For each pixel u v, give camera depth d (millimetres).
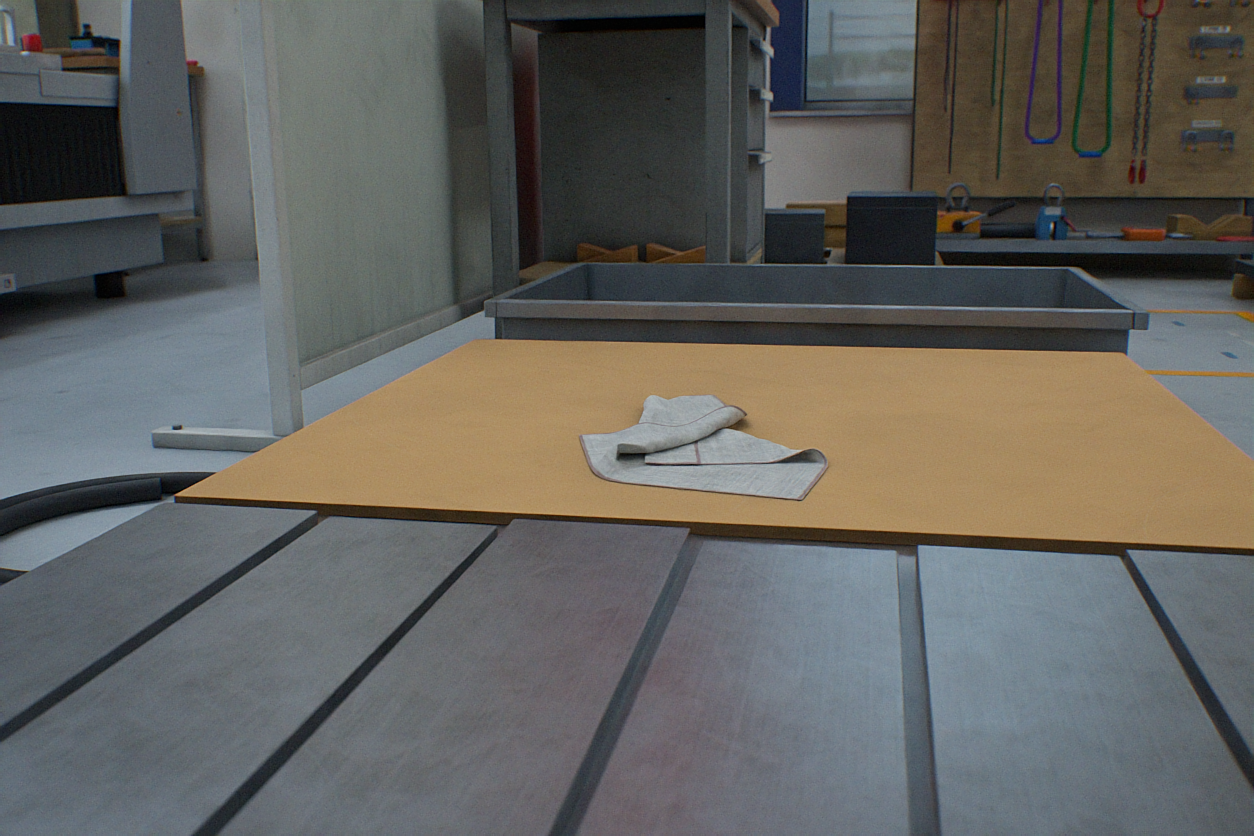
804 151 4793
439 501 1047
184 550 918
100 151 3697
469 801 563
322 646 739
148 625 775
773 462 1156
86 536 1566
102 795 570
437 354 2895
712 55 2483
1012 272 2370
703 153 2957
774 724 634
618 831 537
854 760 596
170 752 611
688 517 995
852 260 3466
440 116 2621
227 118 5260
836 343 1877
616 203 3029
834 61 4903
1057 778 576
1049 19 4419
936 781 576
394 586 838
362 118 2223
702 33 2893
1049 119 4497
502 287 2689
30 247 3565
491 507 1028
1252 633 740
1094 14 4384
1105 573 847
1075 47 4422
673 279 2511
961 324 1810
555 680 689
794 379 1562
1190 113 4393
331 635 756
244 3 1818
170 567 881
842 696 665
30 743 621
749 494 1053
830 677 689
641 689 676
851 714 644
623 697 699
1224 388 2403
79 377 2659
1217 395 2339
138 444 2051
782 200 4854
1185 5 4316
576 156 3023
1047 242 4252
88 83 3605
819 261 3492
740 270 2479
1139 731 620
